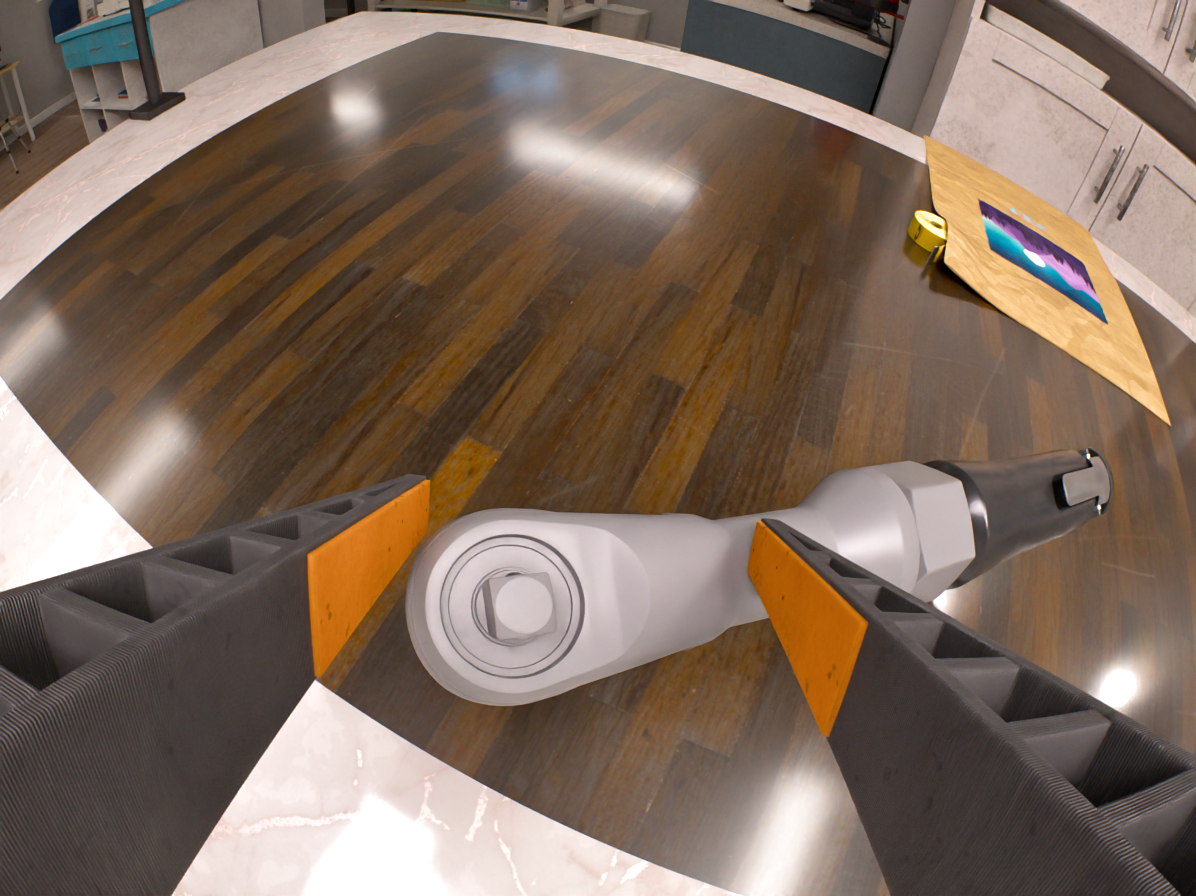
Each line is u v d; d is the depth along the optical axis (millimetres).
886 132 570
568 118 464
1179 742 171
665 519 121
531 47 604
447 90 497
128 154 440
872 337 322
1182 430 323
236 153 415
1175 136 719
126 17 1259
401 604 208
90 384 255
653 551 112
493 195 374
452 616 106
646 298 319
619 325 304
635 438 262
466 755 179
